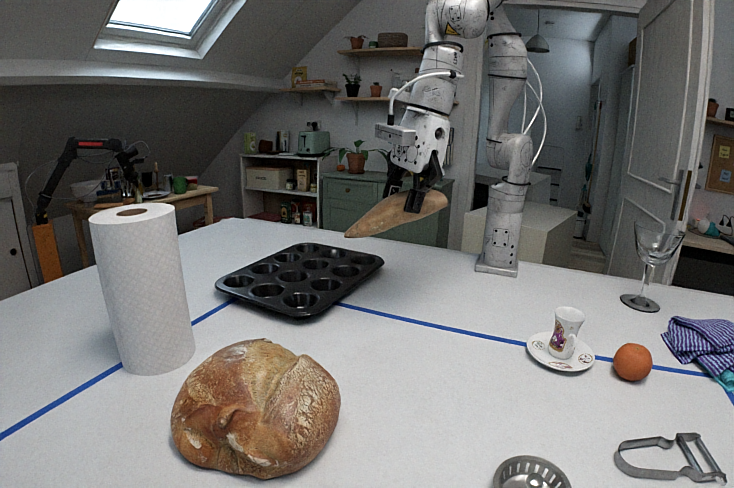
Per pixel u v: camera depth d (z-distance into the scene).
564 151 5.244
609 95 3.629
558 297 0.799
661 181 1.430
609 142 3.777
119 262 0.422
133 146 1.690
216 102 2.610
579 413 0.447
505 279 0.892
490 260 0.927
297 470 0.354
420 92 0.581
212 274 0.845
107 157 2.254
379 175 2.602
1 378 0.405
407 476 0.361
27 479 0.274
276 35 2.311
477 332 0.654
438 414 0.455
